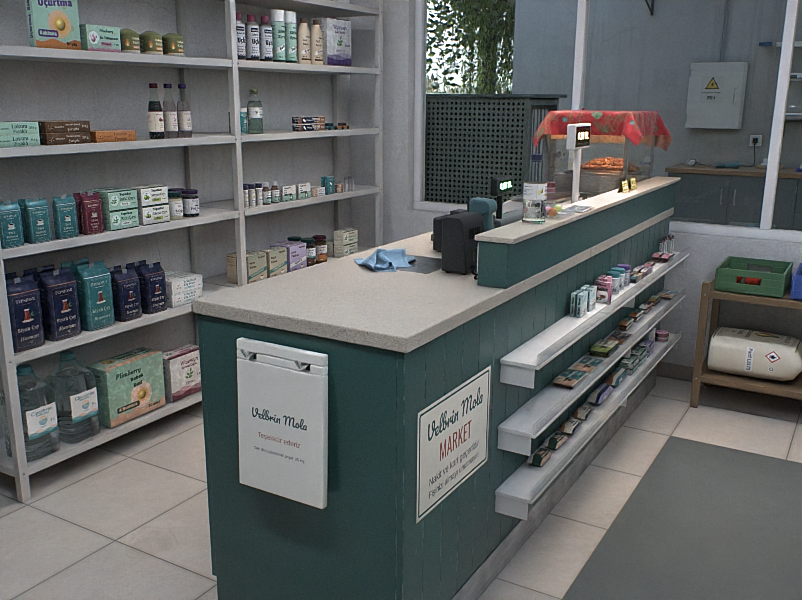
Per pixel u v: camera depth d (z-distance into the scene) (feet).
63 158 10.387
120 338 11.578
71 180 10.532
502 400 7.480
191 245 12.477
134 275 10.452
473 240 7.730
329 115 15.179
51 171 10.262
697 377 12.182
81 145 9.370
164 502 9.353
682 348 13.396
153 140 10.279
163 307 10.886
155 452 10.658
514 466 7.994
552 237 7.948
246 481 6.595
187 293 11.241
